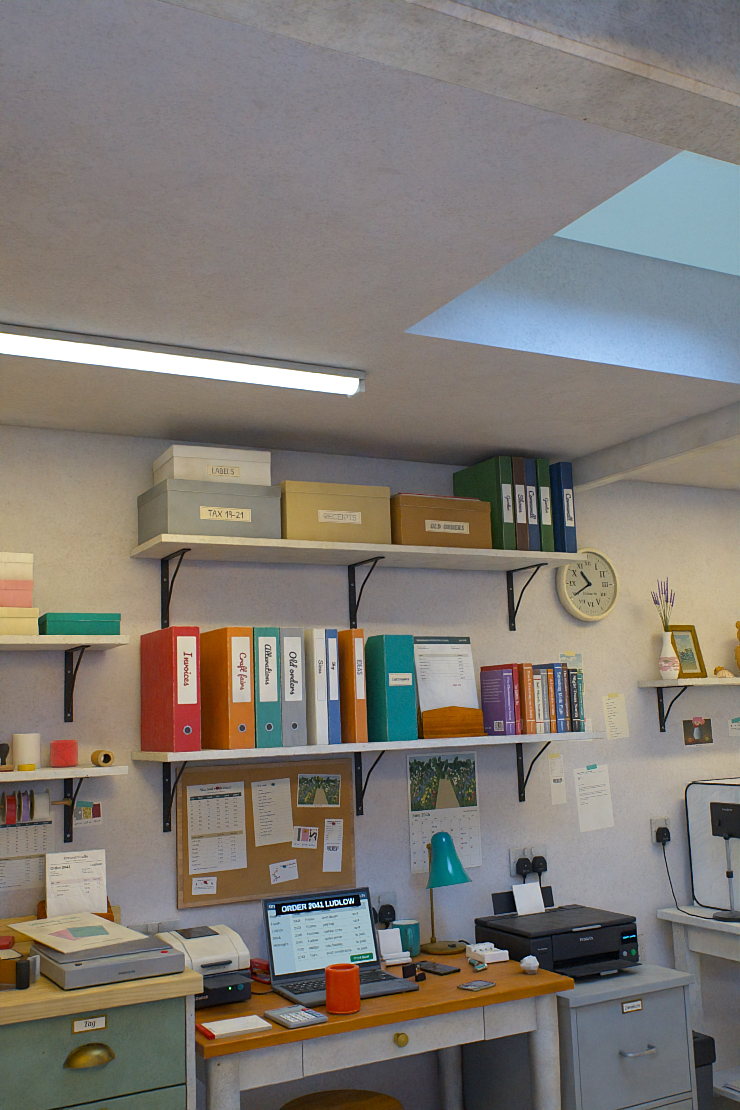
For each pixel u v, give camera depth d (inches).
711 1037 136.25
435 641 131.01
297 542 119.06
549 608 148.20
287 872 124.34
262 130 60.67
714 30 48.54
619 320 105.53
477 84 46.55
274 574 129.72
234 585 127.11
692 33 47.82
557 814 143.88
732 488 166.77
